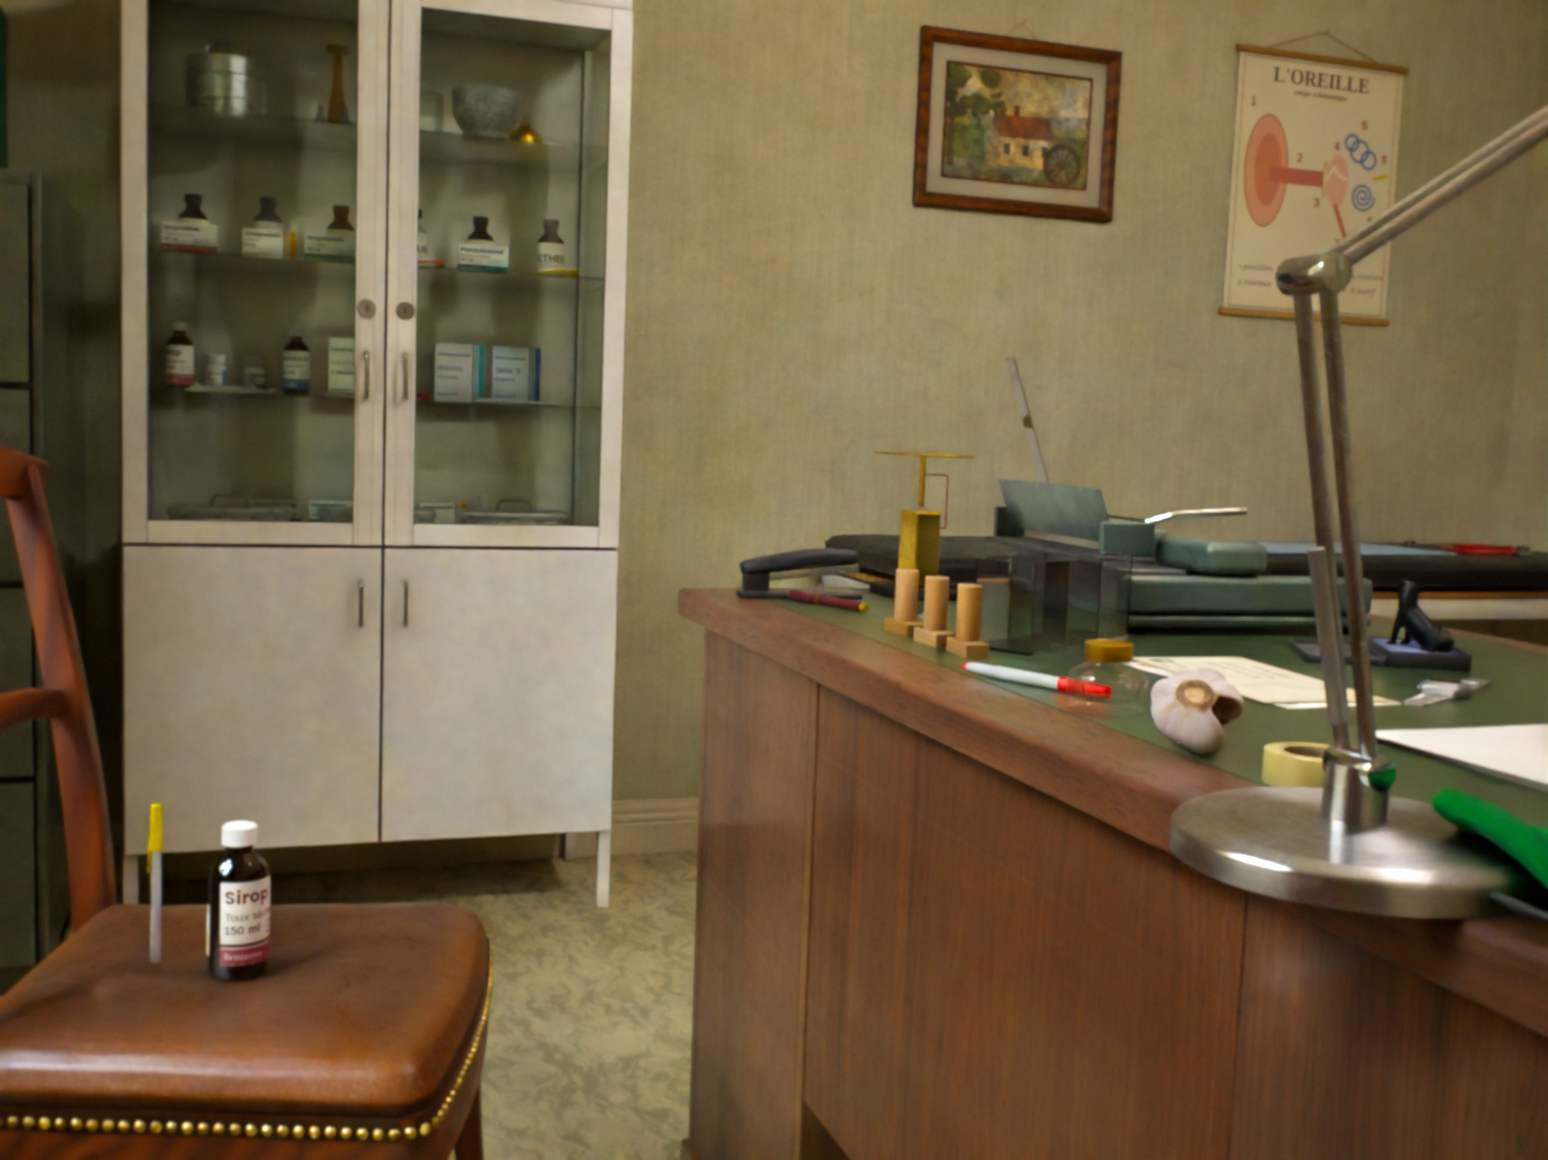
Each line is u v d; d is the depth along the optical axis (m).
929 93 3.459
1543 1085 0.633
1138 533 1.626
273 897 3.013
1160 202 3.703
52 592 1.525
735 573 3.446
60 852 2.625
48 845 2.477
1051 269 3.626
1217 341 3.795
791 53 3.366
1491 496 4.125
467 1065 1.327
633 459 3.343
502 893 3.094
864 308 3.482
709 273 3.356
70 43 2.903
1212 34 3.703
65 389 2.667
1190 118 3.706
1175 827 0.721
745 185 3.362
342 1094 1.197
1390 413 3.988
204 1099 1.194
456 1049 1.300
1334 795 0.710
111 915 1.505
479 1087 1.630
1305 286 0.675
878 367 3.508
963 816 1.163
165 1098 1.193
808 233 3.421
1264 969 0.810
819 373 3.463
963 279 3.555
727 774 1.747
